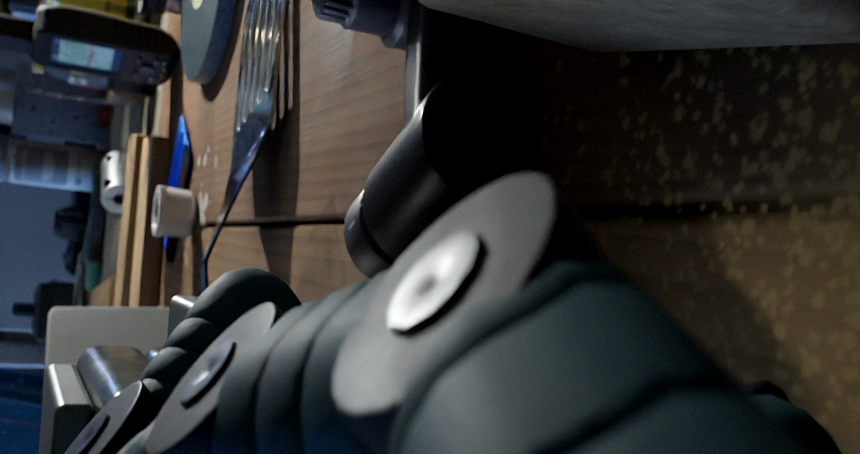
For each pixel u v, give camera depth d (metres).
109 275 1.201
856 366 0.136
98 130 1.437
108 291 1.018
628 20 0.147
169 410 0.075
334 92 0.380
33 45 0.742
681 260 0.174
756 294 0.155
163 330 0.661
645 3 0.131
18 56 1.899
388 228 0.237
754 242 0.157
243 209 0.516
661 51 0.184
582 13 0.147
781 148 0.153
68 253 1.691
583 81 0.209
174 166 0.734
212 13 0.586
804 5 0.122
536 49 0.230
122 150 1.177
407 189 0.223
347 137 0.360
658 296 0.179
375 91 0.335
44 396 0.213
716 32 0.145
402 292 0.050
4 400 2.019
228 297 0.101
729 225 0.162
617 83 0.197
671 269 0.176
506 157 0.221
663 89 0.183
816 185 0.146
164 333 0.660
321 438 0.053
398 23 0.276
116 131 1.277
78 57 0.766
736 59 0.164
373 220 0.242
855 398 0.136
